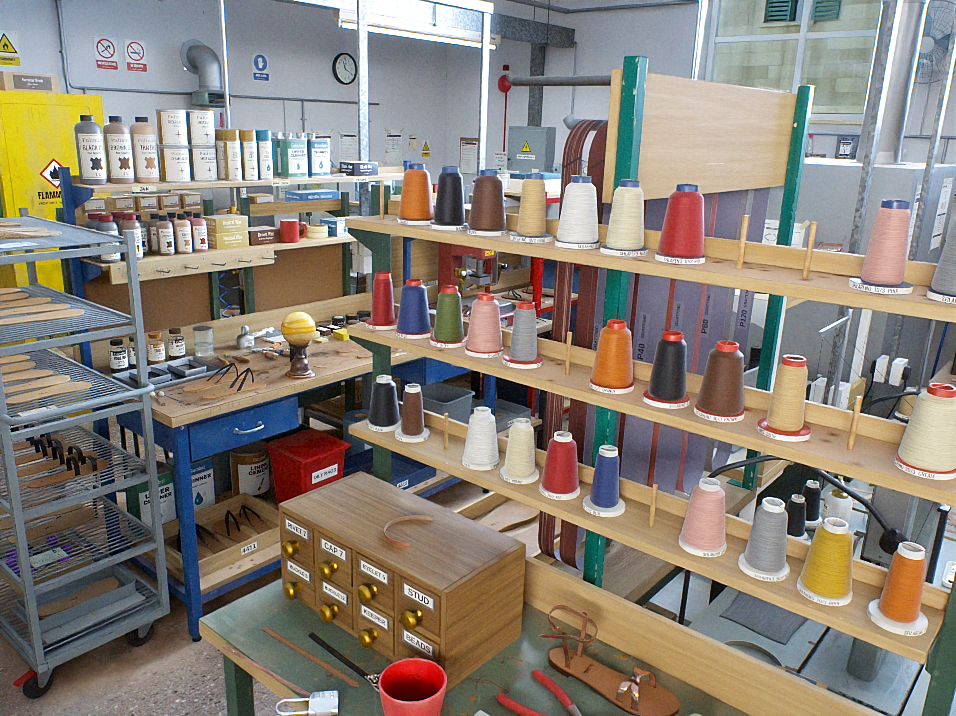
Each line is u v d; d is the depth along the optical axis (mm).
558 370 1352
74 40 4895
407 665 1286
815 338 3162
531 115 6821
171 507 3218
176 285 3292
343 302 3906
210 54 5369
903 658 1691
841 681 1614
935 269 997
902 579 1018
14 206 4360
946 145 4918
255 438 2863
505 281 4954
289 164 3309
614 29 6236
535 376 1315
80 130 2705
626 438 1827
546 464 1371
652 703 1328
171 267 2931
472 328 1414
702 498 1183
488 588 1384
